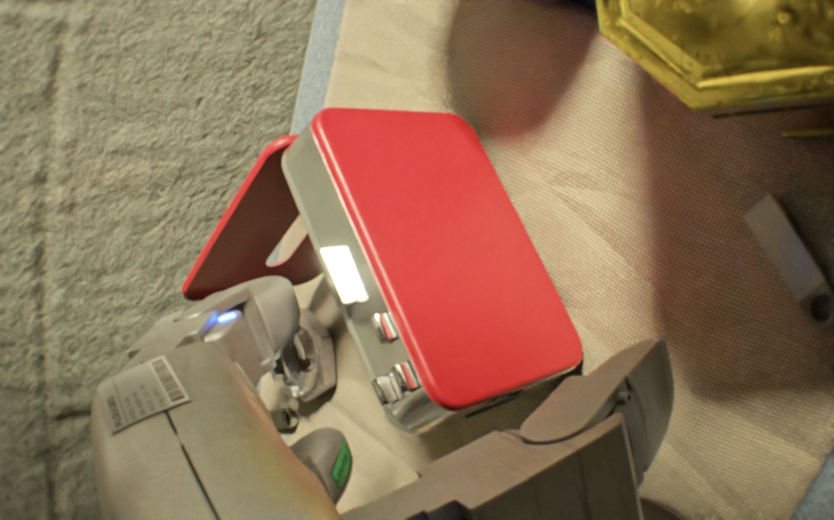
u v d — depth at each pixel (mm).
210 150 450
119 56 381
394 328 227
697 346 239
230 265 334
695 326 240
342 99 367
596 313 270
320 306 398
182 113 425
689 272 240
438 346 227
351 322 242
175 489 106
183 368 139
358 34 354
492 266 263
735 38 138
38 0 331
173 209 450
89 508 502
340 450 245
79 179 398
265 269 355
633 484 133
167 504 104
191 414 121
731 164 223
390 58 340
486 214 276
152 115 412
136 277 452
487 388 231
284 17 442
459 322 238
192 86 422
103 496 111
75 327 436
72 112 377
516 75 286
